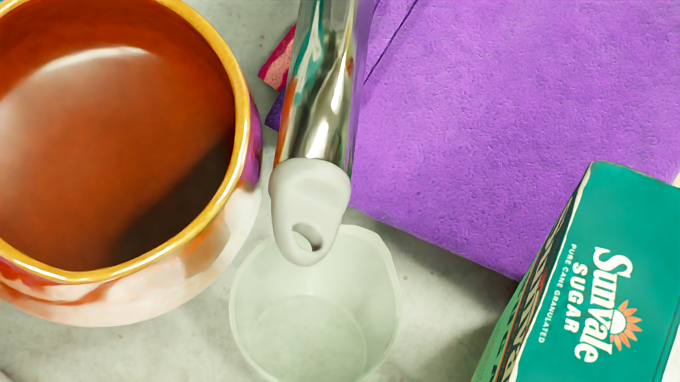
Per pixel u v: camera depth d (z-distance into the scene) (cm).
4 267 58.9
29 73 65.9
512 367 50.0
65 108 66.1
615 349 47.8
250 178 61.0
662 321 48.2
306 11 63.4
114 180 65.7
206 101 66.0
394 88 66.5
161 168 65.8
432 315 66.2
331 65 61.5
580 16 68.2
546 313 48.1
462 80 66.8
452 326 66.1
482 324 66.2
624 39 68.0
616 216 49.3
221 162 65.3
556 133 66.4
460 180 65.5
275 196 58.9
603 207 49.3
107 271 58.4
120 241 64.6
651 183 49.8
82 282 58.5
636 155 65.9
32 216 64.6
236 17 70.0
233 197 59.7
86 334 64.9
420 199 65.6
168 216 65.0
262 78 68.8
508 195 65.3
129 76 66.5
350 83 61.6
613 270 48.7
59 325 65.0
